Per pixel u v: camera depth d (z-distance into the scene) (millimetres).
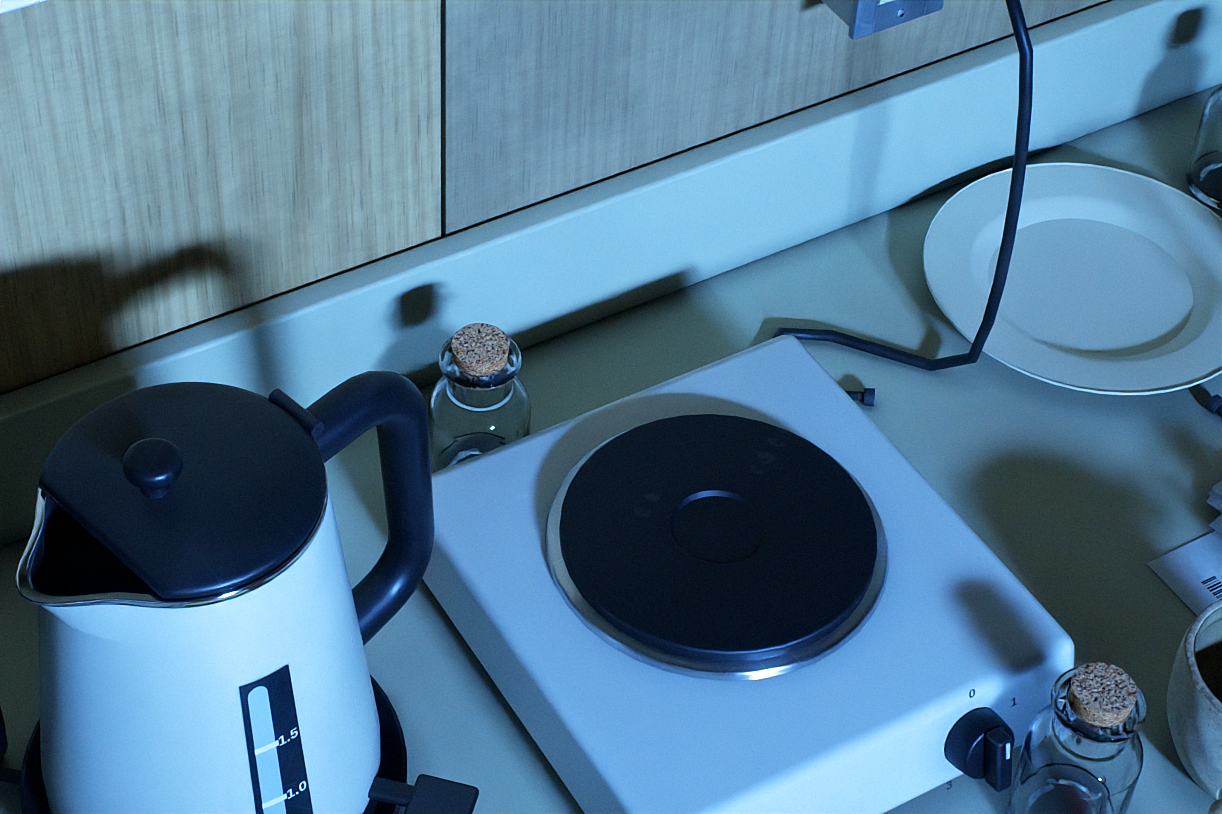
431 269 1251
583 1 1210
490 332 1197
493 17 1185
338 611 992
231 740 976
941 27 1373
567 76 1239
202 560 926
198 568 924
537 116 1247
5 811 1105
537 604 1122
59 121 1087
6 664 1166
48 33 1052
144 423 976
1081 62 1431
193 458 961
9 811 1105
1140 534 1248
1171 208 1416
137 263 1168
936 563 1147
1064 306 1365
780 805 1059
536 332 1329
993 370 1333
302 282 1236
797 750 1065
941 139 1409
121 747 980
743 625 1101
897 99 1363
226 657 946
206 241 1182
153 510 942
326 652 989
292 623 958
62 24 1053
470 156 1240
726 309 1363
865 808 1091
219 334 1207
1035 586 1220
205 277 1198
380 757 1096
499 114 1232
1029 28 1417
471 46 1190
